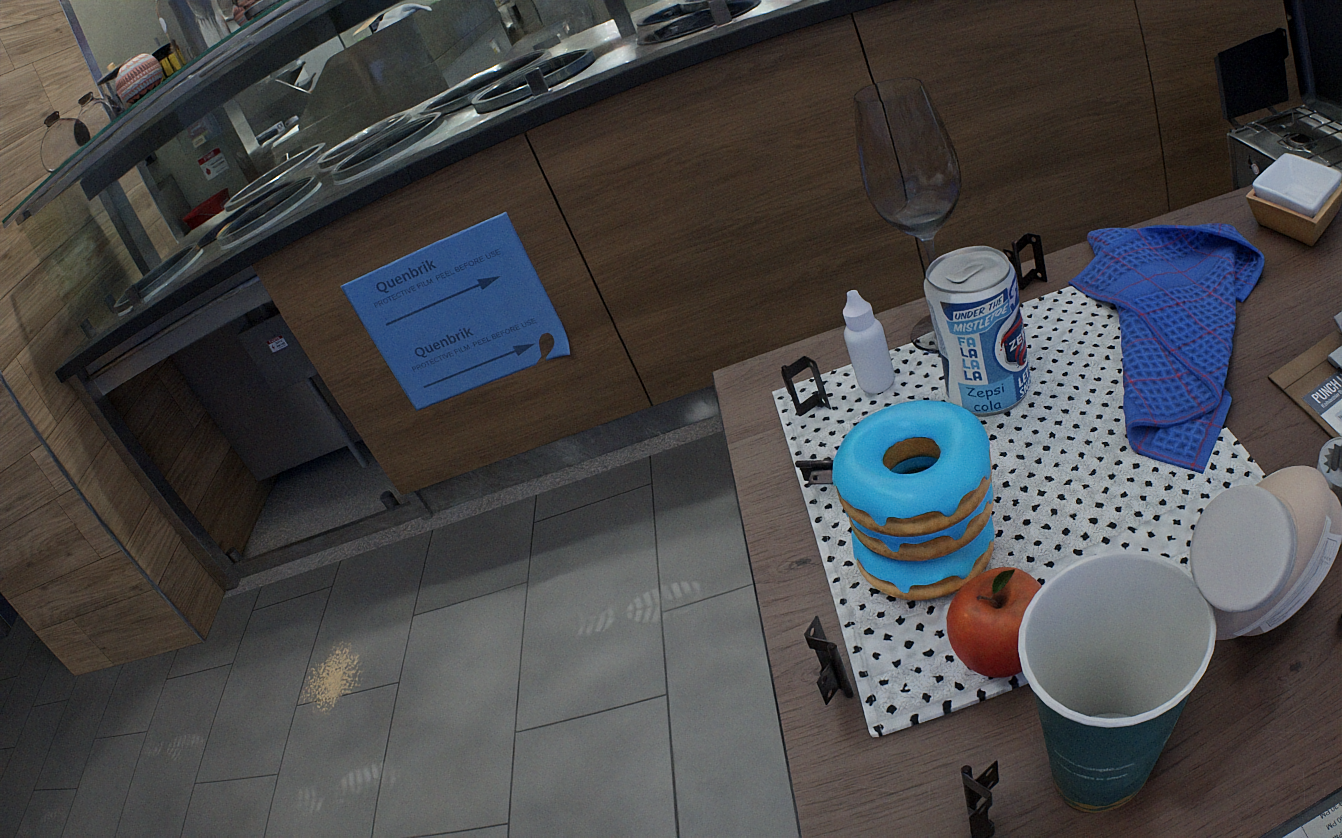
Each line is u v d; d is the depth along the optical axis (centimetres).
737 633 148.4
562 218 171.3
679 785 126.5
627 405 197.9
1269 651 35.5
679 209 171.7
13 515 181.5
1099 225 176.8
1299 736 30.3
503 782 138.8
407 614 187.5
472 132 158.9
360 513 232.7
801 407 69.5
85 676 218.6
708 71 155.7
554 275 178.4
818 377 67.5
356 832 138.5
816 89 158.5
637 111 159.6
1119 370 58.7
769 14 151.2
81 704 206.1
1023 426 58.5
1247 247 61.9
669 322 186.4
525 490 210.6
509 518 203.4
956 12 149.2
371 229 169.4
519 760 141.8
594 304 182.9
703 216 172.9
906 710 44.3
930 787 40.1
